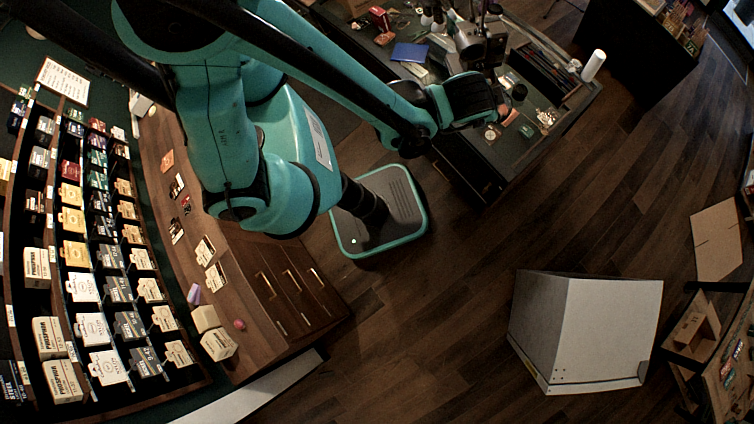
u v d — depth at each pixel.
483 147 0.916
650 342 0.722
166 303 0.958
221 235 1.118
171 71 0.195
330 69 0.176
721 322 1.123
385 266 1.855
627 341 0.753
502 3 2.045
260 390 1.092
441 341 1.696
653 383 1.248
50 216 0.462
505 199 1.775
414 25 1.336
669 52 1.054
